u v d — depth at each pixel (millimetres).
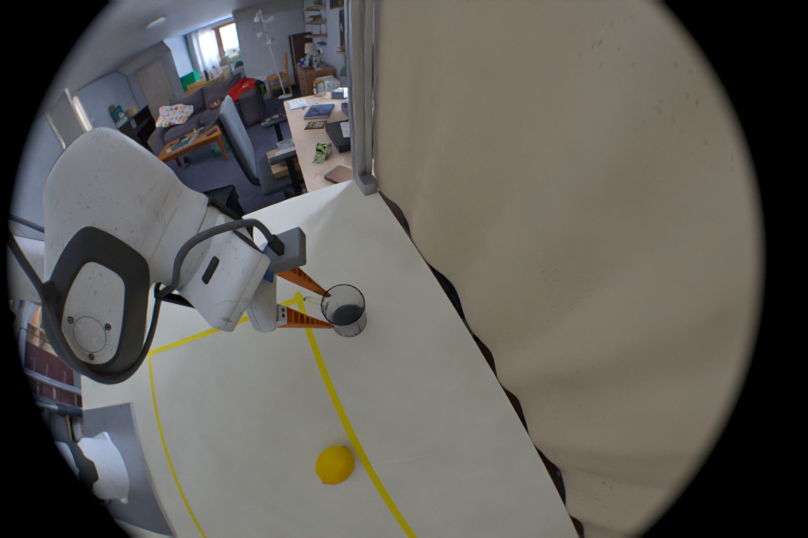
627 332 115
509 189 226
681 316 66
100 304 62
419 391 323
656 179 74
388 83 333
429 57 221
